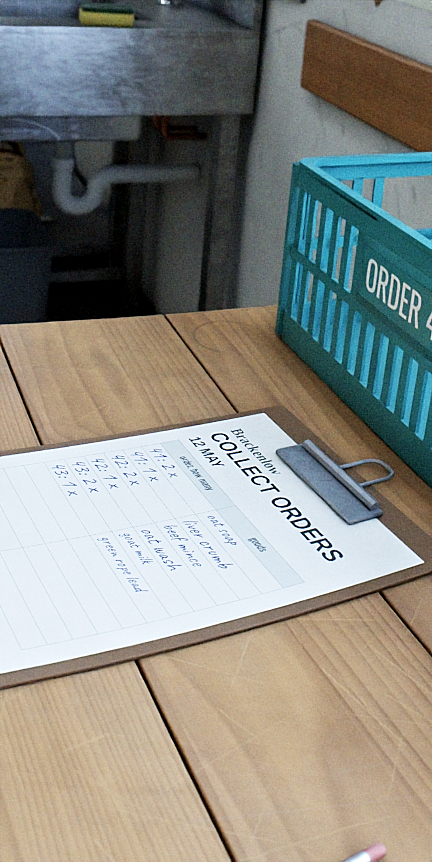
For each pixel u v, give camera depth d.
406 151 1.542
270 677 0.513
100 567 0.592
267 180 1.996
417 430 0.739
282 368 0.890
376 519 0.668
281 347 0.930
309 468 0.721
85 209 2.234
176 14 2.118
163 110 1.960
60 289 2.895
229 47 1.989
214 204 2.048
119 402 0.805
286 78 1.930
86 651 0.515
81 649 0.516
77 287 2.921
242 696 0.496
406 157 0.968
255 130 2.054
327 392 0.852
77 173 3.356
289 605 0.573
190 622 0.550
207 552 0.619
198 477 0.704
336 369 0.848
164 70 1.947
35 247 2.196
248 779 0.437
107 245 2.675
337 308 0.852
